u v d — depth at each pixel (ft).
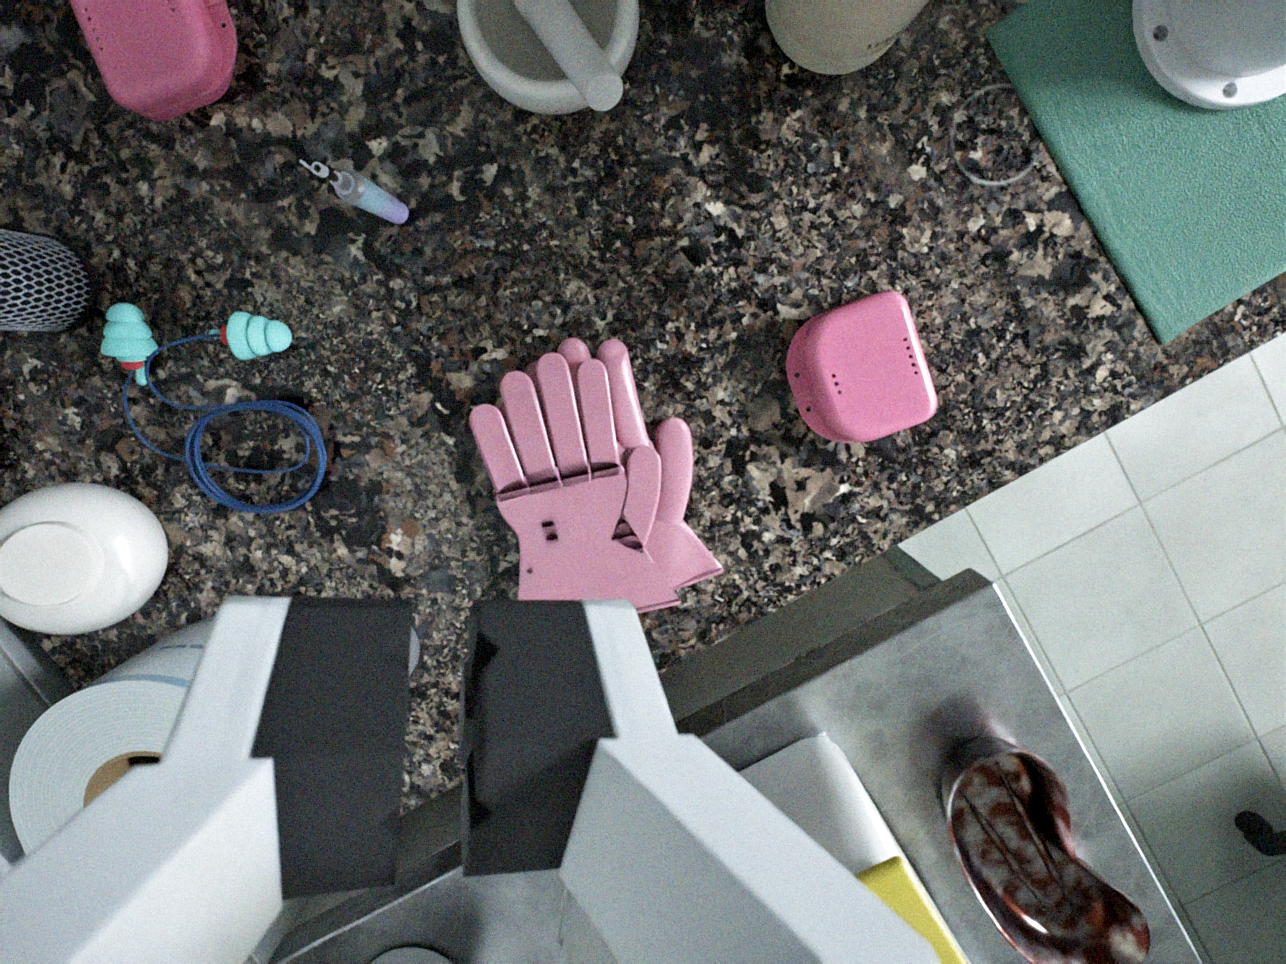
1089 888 1.712
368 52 1.406
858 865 1.239
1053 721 1.642
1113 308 1.473
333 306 1.496
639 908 0.169
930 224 1.448
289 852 0.165
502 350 1.508
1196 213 1.434
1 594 1.381
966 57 1.391
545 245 1.467
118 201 1.465
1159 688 4.766
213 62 1.351
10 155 1.451
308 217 1.465
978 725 1.647
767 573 1.588
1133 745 4.843
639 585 1.547
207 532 1.591
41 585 1.374
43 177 1.458
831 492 1.553
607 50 1.231
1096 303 1.472
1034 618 4.689
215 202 1.462
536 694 0.175
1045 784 1.604
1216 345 1.483
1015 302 1.474
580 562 1.540
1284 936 5.094
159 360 1.523
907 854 1.711
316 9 1.393
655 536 1.541
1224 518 4.548
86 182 1.459
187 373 1.527
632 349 1.503
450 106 1.422
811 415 1.480
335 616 0.183
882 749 1.662
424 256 1.475
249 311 1.501
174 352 1.519
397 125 1.430
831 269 1.467
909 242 1.455
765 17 1.384
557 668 0.184
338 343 1.510
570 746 0.168
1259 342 1.481
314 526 1.584
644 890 0.166
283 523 1.584
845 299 1.478
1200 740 4.830
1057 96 1.397
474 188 1.449
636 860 0.165
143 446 1.557
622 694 0.180
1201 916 5.076
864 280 1.470
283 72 1.415
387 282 1.486
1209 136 1.408
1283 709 4.779
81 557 1.393
